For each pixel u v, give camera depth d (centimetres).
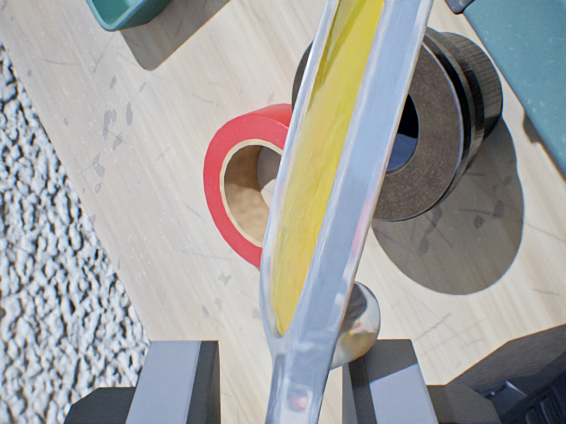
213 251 52.9
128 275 56.7
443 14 42.9
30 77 57.2
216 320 54.0
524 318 44.2
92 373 59.6
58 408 57.8
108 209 56.3
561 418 36.4
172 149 52.8
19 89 62.9
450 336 46.5
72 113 56.1
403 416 10.9
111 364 60.5
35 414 56.9
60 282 60.3
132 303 57.1
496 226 43.9
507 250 43.9
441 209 45.2
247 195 49.8
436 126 38.8
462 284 45.5
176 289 55.0
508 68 35.5
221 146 48.3
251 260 49.0
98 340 60.5
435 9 43.0
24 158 61.5
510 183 43.1
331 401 51.1
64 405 58.0
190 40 50.5
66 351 59.1
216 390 12.7
